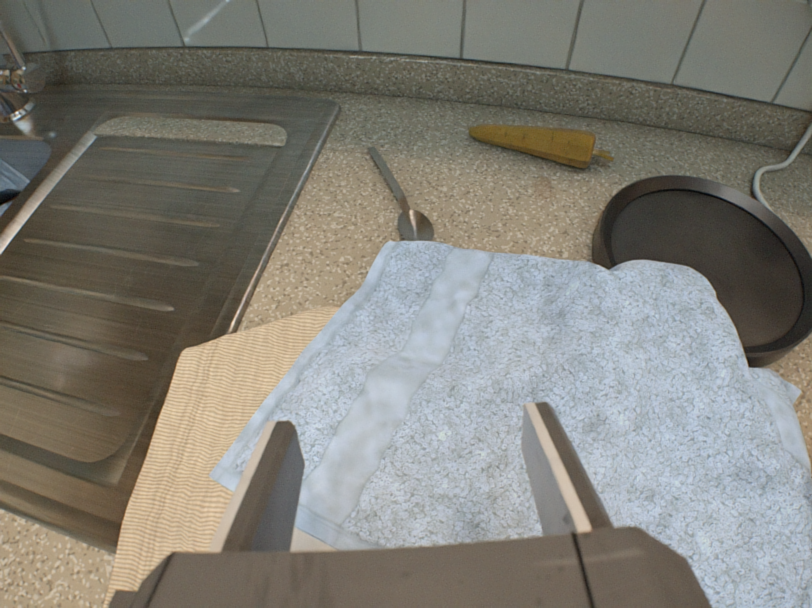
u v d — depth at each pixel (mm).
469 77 472
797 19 352
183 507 257
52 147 482
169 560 84
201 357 312
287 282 366
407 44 461
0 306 366
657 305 287
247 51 493
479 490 256
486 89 479
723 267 344
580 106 472
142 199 433
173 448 284
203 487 261
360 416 273
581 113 478
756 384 283
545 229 391
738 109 431
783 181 424
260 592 77
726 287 334
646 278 293
